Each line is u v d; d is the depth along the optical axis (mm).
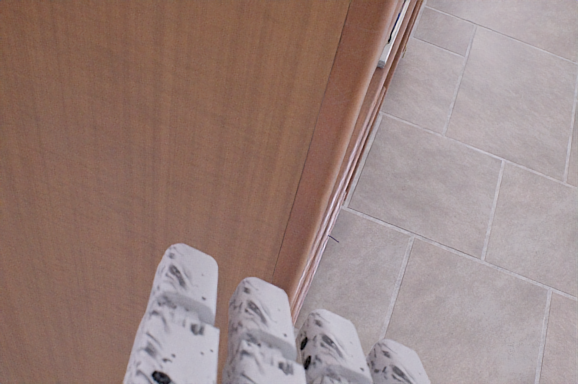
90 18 267
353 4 223
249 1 236
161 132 303
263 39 246
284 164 292
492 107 1904
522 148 1831
